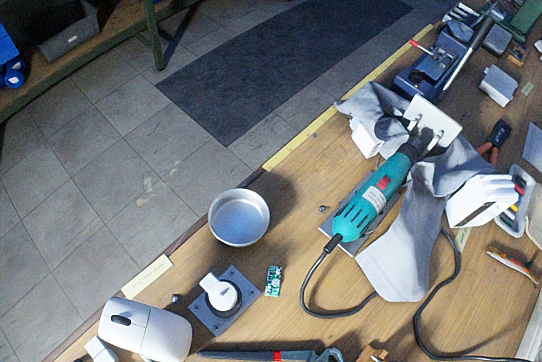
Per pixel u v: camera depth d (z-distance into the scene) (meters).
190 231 0.503
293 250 0.502
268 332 0.439
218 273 0.475
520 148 0.658
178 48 1.933
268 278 0.476
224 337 0.430
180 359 0.367
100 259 1.266
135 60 1.860
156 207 1.409
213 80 1.807
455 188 0.522
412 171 0.520
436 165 0.567
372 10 2.345
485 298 0.480
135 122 1.627
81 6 1.596
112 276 1.238
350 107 0.588
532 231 0.547
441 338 0.445
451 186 0.524
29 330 1.074
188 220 1.393
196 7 2.177
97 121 1.613
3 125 1.555
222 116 1.682
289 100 1.778
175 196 1.443
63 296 1.166
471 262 0.511
